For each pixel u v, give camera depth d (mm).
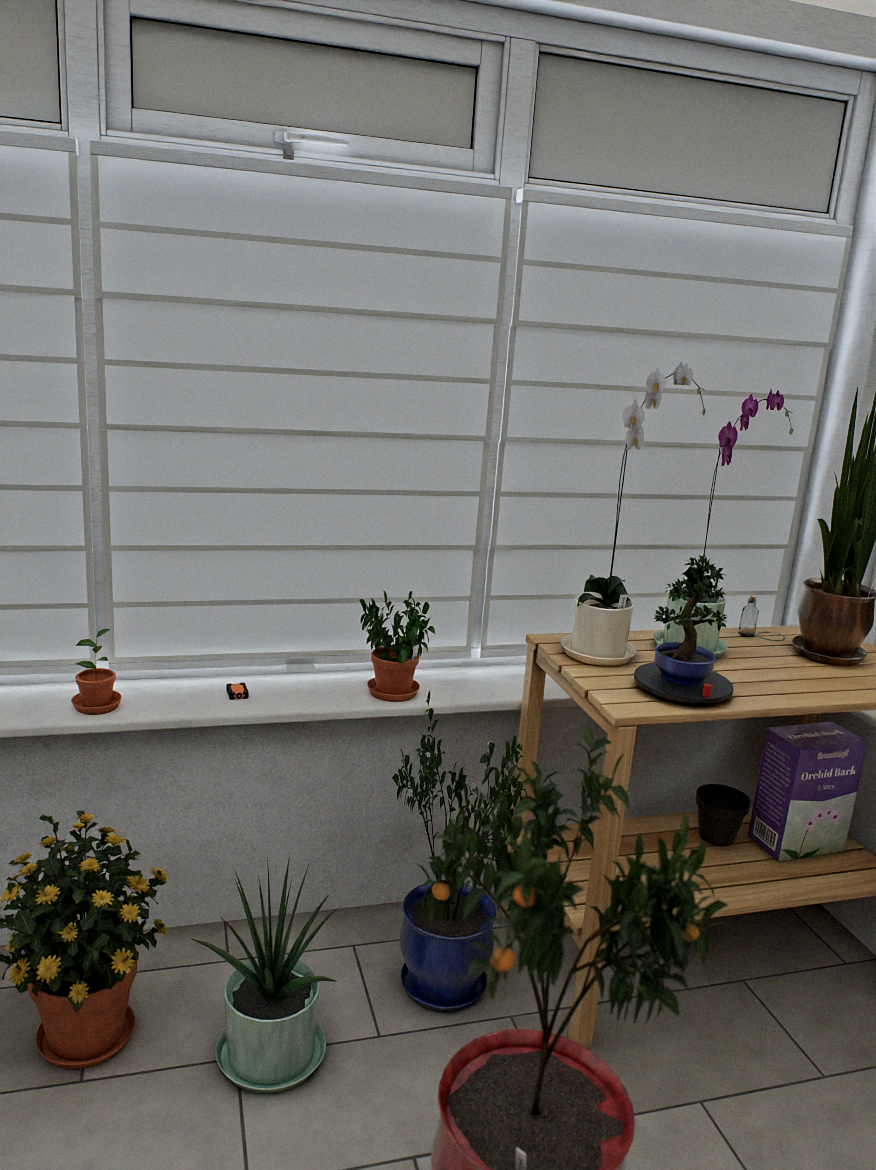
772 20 2054
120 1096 1747
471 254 2061
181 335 1955
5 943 2131
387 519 2208
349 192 1955
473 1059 1532
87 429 1966
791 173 2285
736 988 2157
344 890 2340
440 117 2038
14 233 1809
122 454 2001
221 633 2187
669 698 1790
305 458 2112
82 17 1774
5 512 1970
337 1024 1965
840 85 2230
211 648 2191
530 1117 1425
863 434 1949
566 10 1968
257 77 1918
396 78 1991
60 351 1901
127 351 1936
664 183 2205
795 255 2278
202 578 2137
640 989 1224
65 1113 1702
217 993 2029
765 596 2584
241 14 1859
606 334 2213
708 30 2031
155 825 2148
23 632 2062
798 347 2364
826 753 2135
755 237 2235
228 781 2166
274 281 1966
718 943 2314
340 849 2302
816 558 2506
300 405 2066
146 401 1975
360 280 2014
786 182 2288
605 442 2293
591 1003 1907
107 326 1911
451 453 2203
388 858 2348
